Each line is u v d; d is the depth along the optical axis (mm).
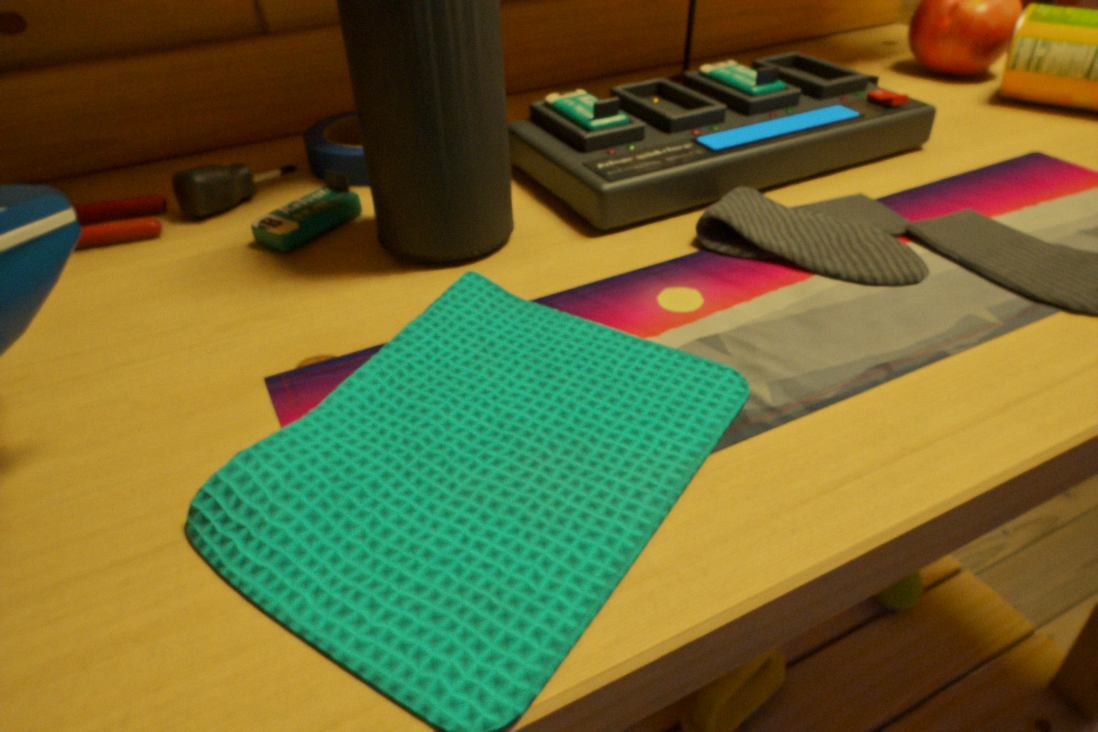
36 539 315
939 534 327
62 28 587
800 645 998
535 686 254
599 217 505
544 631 270
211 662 267
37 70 580
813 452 343
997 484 328
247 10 638
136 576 298
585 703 260
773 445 347
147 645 273
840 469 334
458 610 278
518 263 488
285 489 314
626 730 914
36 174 609
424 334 409
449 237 473
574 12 746
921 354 398
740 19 838
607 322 429
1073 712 917
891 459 338
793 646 997
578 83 786
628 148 542
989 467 332
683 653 275
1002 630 1008
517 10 720
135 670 266
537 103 591
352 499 318
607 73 797
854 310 432
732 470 335
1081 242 488
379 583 288
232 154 654
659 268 476
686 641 272
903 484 326
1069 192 547
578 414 363
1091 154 603
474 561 295
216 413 376
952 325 418
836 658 982
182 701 256
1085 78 646
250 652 270
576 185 518
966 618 1024
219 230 538
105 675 264
